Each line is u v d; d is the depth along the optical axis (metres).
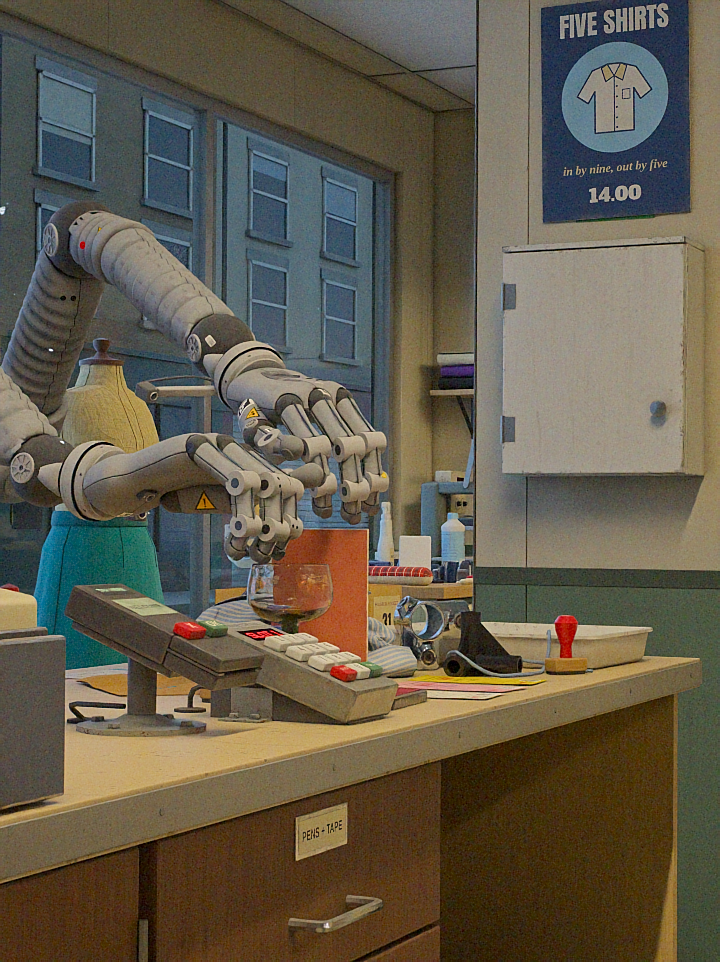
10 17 5.339
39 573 4.807
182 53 6.124
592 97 3.804
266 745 1.612
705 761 3.688
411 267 7.778
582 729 2.760
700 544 3.701
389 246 7.673
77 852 1.275
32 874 1.259
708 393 3.701
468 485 7.502
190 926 1.440
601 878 2.743
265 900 1.548
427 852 1.850
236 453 2.050
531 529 3.846
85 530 4.766
